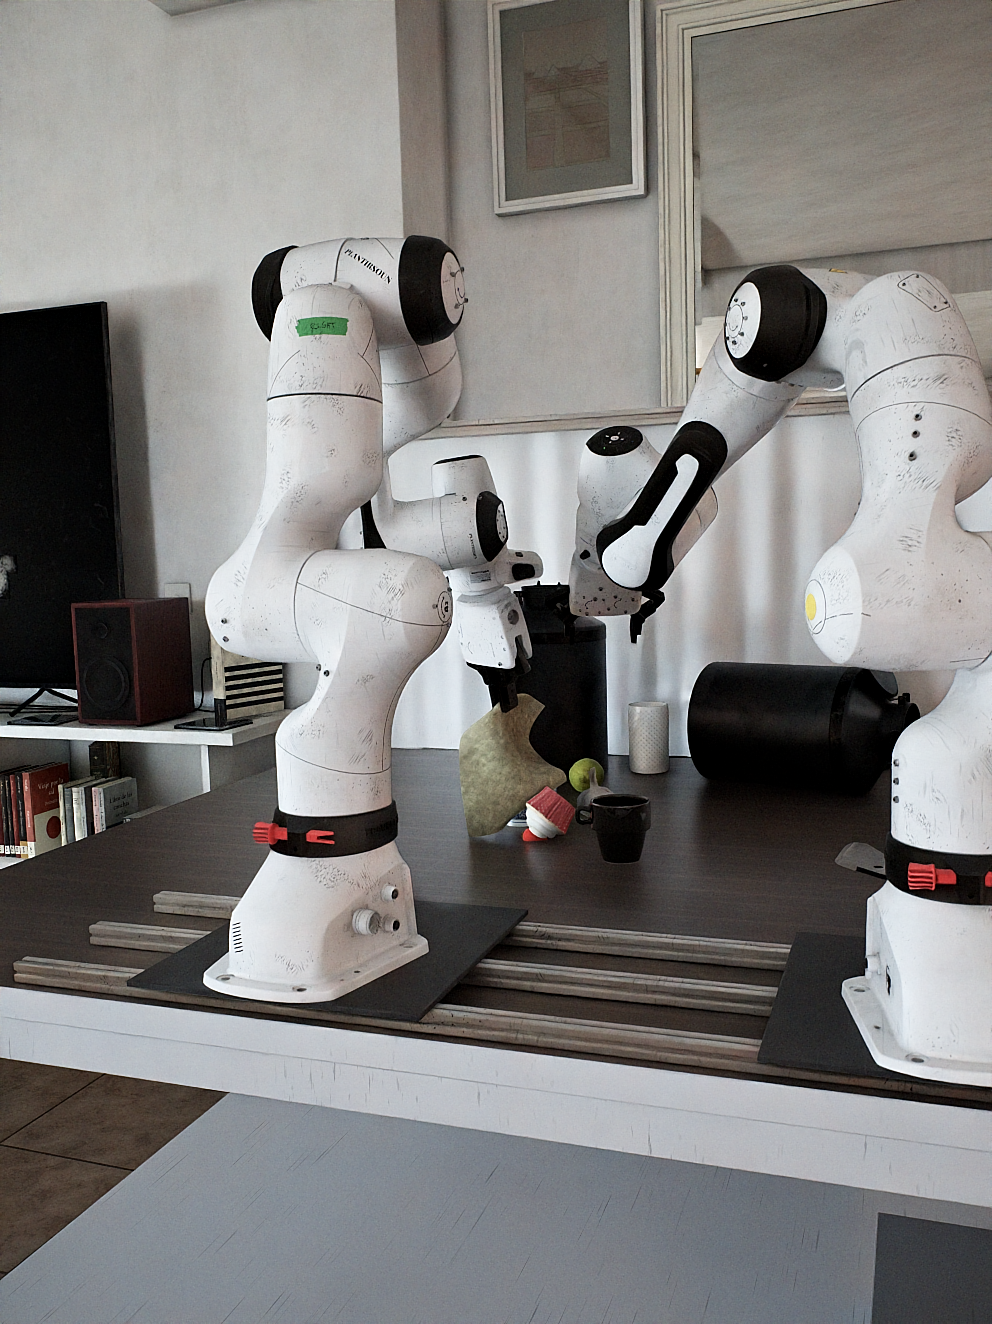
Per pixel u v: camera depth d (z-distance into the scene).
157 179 3.160
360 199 2.963
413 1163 1.846
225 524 3.204
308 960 1.046
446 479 1.542
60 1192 2.232
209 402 3.180
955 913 0.904
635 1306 1.488
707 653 2.198
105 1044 1.135
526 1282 1.542
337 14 2.930
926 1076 0.851
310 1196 1.761
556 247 3.105
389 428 1.366
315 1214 1.713
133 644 2.905
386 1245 1.633
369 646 1.073
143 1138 2.427
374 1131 1.949
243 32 3.025
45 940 1.293
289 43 2.984
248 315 3.109
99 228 3.241
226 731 2.830
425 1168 1.830
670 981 1.069
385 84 2.906
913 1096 0.879
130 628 2.905
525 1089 0.989
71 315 3.121
